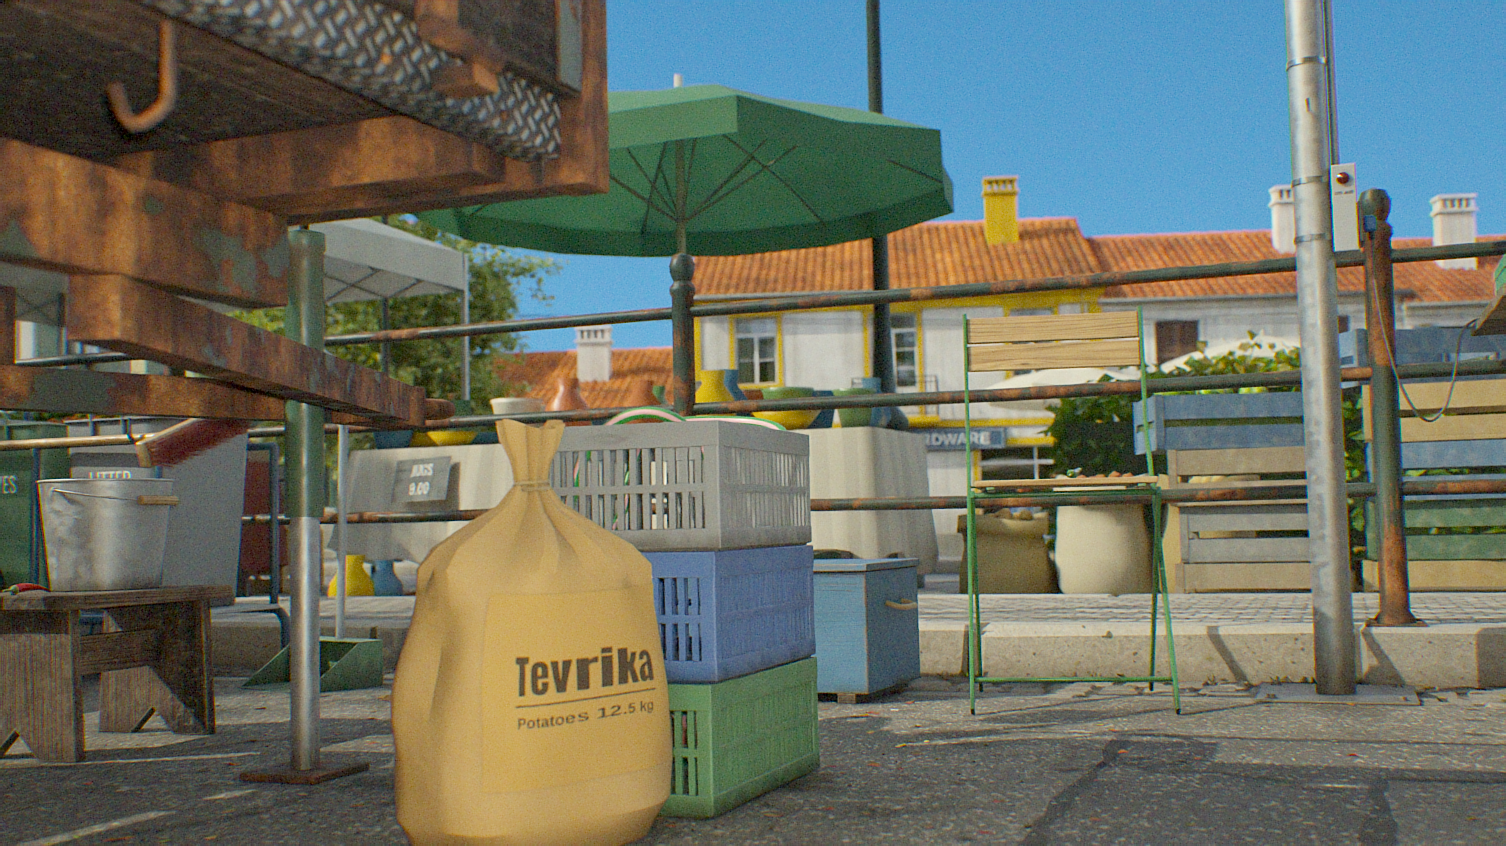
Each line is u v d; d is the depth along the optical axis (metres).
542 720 1.665
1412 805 1.899
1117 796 2.004
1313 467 3.063
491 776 1.641
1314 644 3.067
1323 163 3.089
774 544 2.137
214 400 2.342
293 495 2.330
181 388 2.302
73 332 1.399
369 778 2.285
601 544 1.779
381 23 1.231
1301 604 4.155
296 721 2.315
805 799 2.032
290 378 1.892
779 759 2.125
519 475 1.807
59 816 2.029
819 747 2.498
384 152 1.483
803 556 2.254
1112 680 2.860
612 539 1.822
